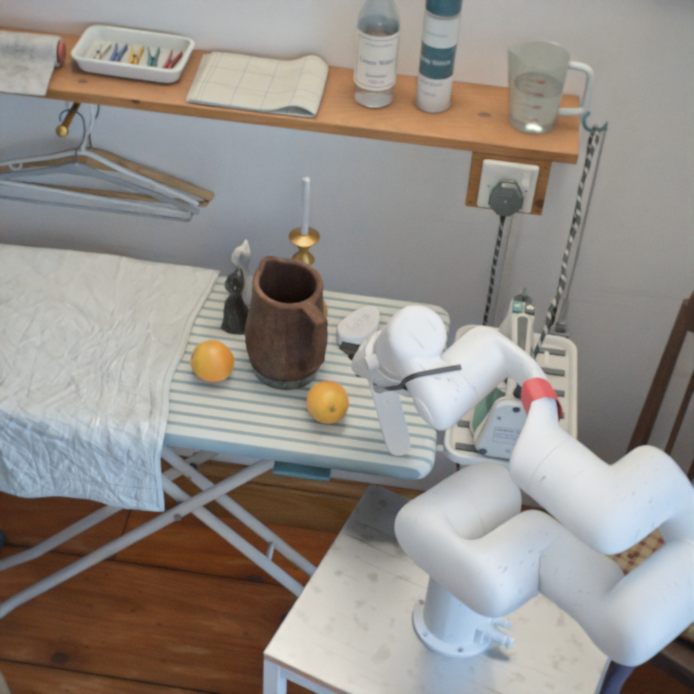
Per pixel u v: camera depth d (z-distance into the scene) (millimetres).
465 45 1992
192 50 2061
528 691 1747
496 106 1984
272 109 1931
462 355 1527
